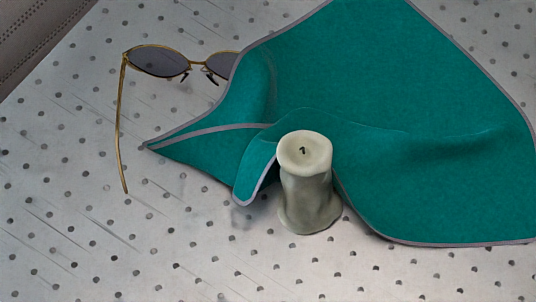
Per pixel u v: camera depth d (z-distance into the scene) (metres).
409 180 0.751
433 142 0.730
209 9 0.803
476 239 0.735
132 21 0.794
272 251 0.724
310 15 0.804
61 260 0.713
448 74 0.789
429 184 0.751
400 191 0.747
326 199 0.688
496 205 0.747
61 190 0.734
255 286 0.713
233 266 0.718
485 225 0.740
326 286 0.716
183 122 0.762
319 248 0.727
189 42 0.790
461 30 0.808
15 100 0.761
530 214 0.745
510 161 0.762
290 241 0.728
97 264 0.713
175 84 0.774
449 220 0.740
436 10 0.814
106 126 0.757
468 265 0.728
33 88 0.766
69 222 0.725
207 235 0.727
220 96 0.772
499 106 0.780
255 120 0.723
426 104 0.778
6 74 1.070
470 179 0.754
